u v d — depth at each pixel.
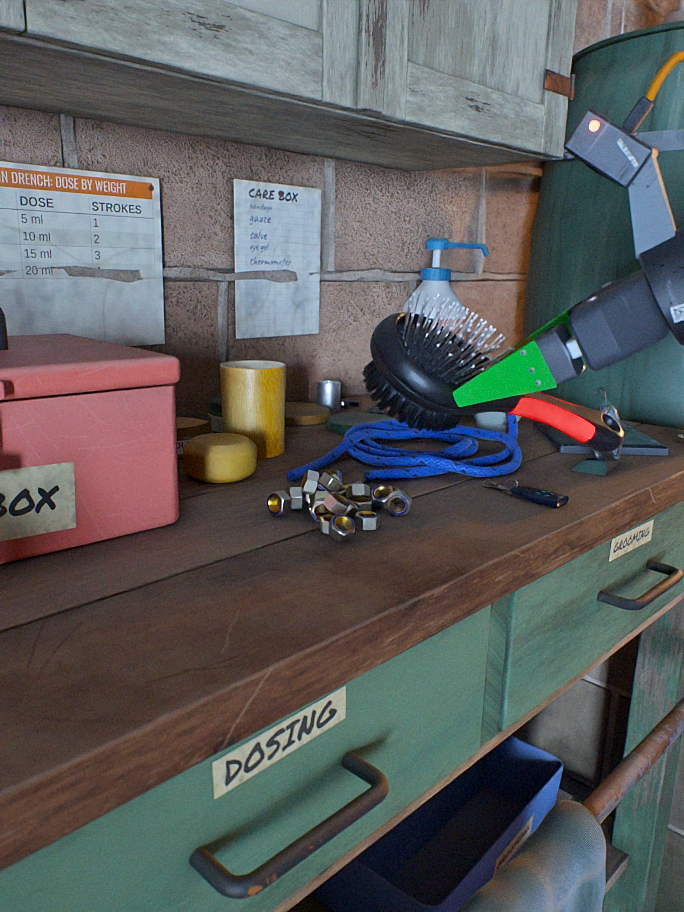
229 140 0.955
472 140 0.928
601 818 0.660
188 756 0.366
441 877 1.052
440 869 1.066
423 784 0.573
